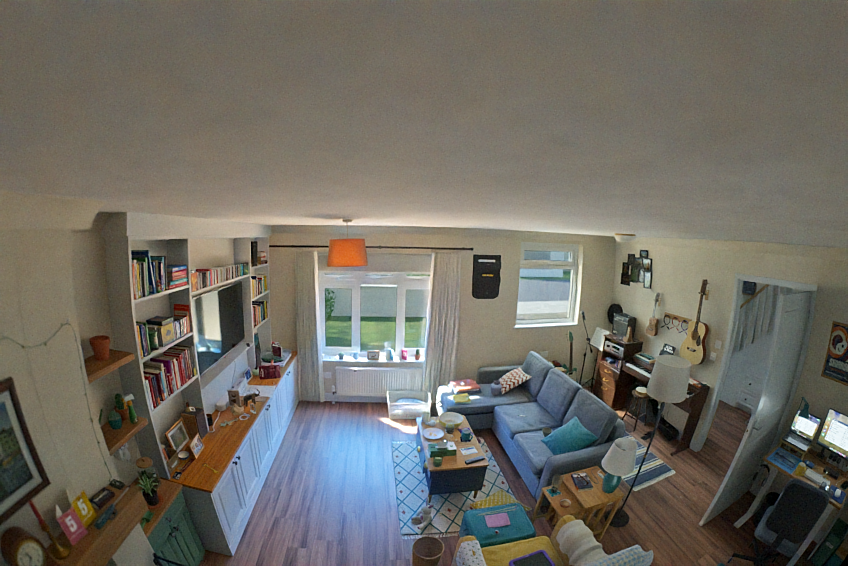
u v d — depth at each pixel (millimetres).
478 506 2276
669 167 414
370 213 2060
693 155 324
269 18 172
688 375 1505
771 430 1163
